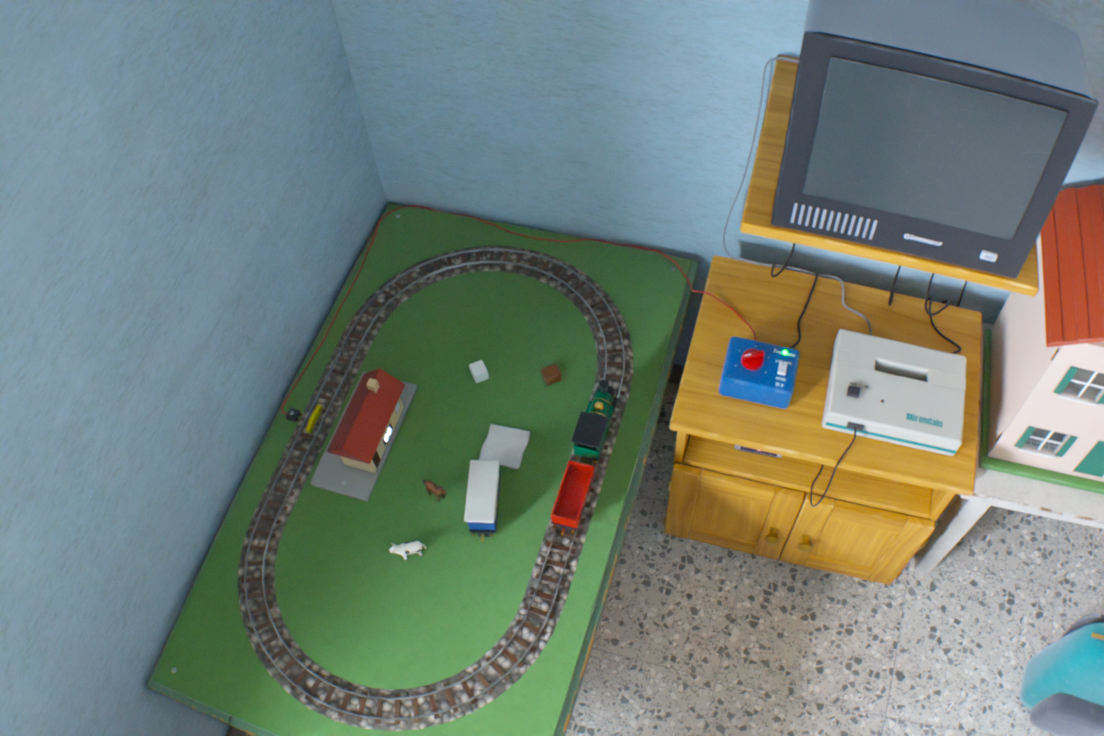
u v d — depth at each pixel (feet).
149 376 4.479
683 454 5.688
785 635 6.409
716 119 5.280
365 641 4.860
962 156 3.282
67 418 3.893
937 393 4.956
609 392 5.383
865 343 5.187
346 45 5.676
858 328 5.480
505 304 6.134
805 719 6.033
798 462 5.648
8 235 3.294
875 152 3.425
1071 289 4.228
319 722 4.603
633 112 5.443
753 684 6.220
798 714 6.060
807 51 3.164
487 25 5.215
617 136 5.651
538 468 5.413
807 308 5.593
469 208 6.700
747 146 5.375
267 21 4.769
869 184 3.571
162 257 4.381
